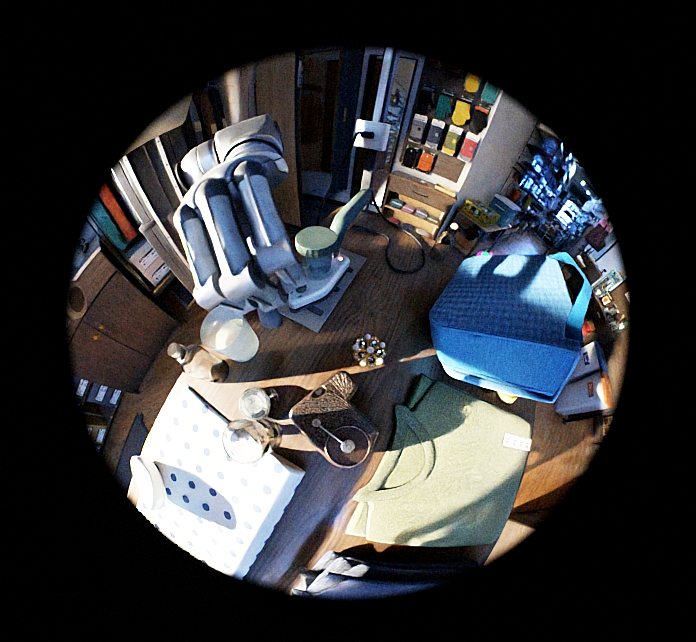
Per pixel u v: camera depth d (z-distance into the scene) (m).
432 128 0.780
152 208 0.212
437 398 0.219
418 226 1.726
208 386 0.203
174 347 0.129
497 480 0.154
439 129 0.762
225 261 0.067
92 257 0.254
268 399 0.200
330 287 0.268
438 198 1.194
